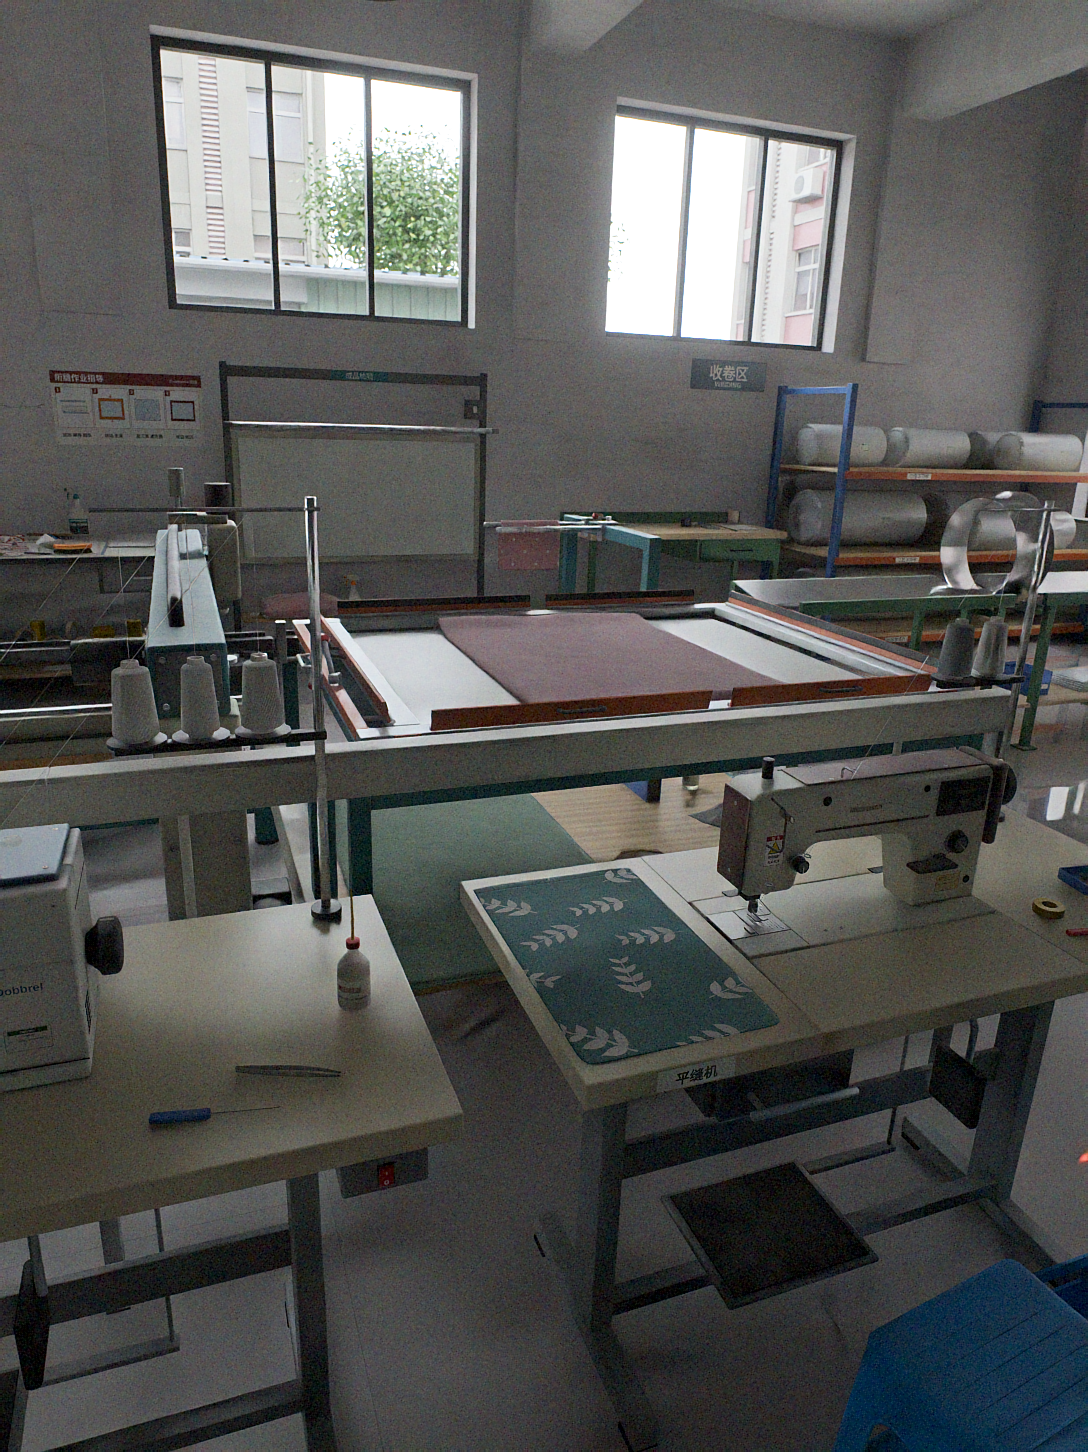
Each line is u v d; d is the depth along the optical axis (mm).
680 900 1584
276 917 1488
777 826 1428
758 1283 1587
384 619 3191
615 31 5769
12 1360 1566
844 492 6248
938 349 7212
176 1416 1386
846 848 1801
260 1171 1012
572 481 6509
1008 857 1784
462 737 1602
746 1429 1500
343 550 5979
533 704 2113
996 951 1457
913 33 6247
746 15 6009
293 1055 1169
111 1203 962
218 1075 1129
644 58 5873
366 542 6014
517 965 1380
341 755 1513
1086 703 5669
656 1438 1455
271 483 5717
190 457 5644
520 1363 1597
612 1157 1496
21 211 5011
